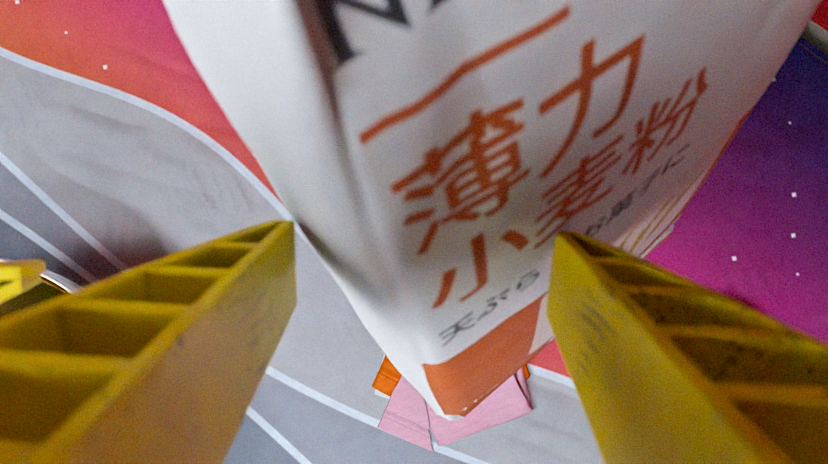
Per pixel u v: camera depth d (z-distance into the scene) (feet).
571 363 0.359
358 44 0.201
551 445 1.918
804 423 0.196
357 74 0.208
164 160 1.927
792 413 0.195
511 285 0.437
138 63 1.920
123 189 1.934
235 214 1.926
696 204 1.881
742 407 0.195
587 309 0.330
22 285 0.337
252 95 0.233
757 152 1.870
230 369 0.286
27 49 1.930
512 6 0.226
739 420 0.177
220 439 0.275
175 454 0.222
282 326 0.394
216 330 0.264
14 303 1.661
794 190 1.870
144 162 1.930
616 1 0.258
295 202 0.327
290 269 0.412
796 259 1.877
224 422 0.280
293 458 1.944
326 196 0.253
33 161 1.941
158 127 1.925
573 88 0.286
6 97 1.937
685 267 1.888
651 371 0.235
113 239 1.940
